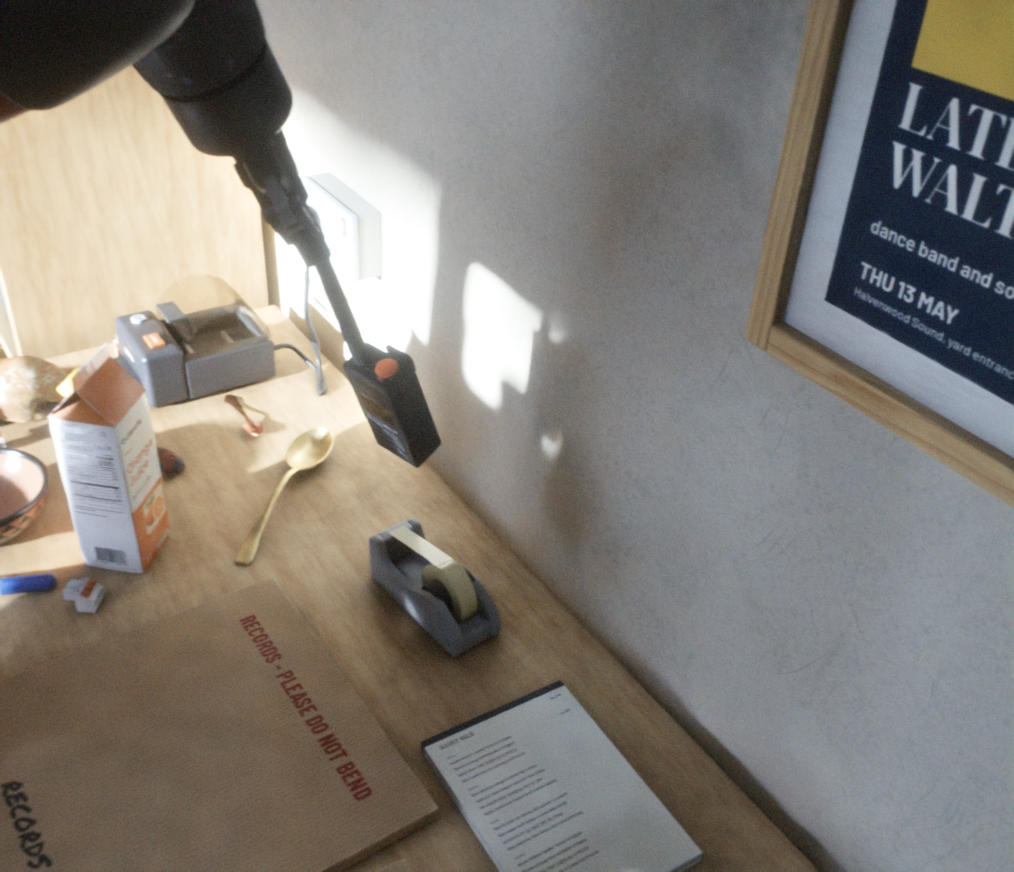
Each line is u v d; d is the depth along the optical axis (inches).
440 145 43.18
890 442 27.83
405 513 47.74
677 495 36.35
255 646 39.97
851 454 29.10
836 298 27.35
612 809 35.09
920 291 25.13
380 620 42.19
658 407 35.84
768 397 31.21
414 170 45.65
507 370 43.78
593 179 35.30
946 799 29.77
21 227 53.94
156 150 55.81
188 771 35.25
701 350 33.15
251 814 34.04
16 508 44.89
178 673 38.69
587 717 38.21
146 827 33.46
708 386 33.35
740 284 30.86
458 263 44.71
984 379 24.34
